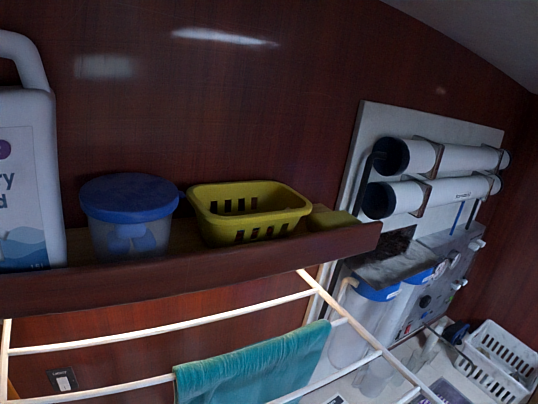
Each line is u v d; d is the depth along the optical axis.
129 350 0.528
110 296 0.296
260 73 0.446
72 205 0.385
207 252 0.340
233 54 0.415
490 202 1.143
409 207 0.623
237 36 0.406
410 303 0.887
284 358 0.420
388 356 0.416
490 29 0.443
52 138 0.248
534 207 1.053
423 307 0.887
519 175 1.106
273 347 0.409
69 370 0.470
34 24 0.278
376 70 0.551
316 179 0.583
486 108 0.832
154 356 0.564
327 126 0.546
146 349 0.547
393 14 0.519
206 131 0.442
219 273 0.354
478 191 0.801
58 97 0.327
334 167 0.594
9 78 0.287
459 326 1.242
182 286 0.336
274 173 0.530
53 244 0.272
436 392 1.071
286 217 0.405
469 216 0.944
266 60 0.442
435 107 0.688
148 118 0.394
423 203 0.641
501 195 1.184
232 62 0.419
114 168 0.397
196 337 0.597
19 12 0.263
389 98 0.597
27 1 0.263
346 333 0.874
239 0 0.386
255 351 0.396
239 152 0.482
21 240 0.251
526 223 1.086
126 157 0.400
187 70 0.394
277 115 0.488
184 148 0.436
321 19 0.455
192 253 0.334
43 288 0.255
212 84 0.418
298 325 0.754
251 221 0.378
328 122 0.544
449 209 0.898
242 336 0.665
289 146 0.523
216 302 0.584
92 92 0.346
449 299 1.081
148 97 0.383
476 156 0.718
